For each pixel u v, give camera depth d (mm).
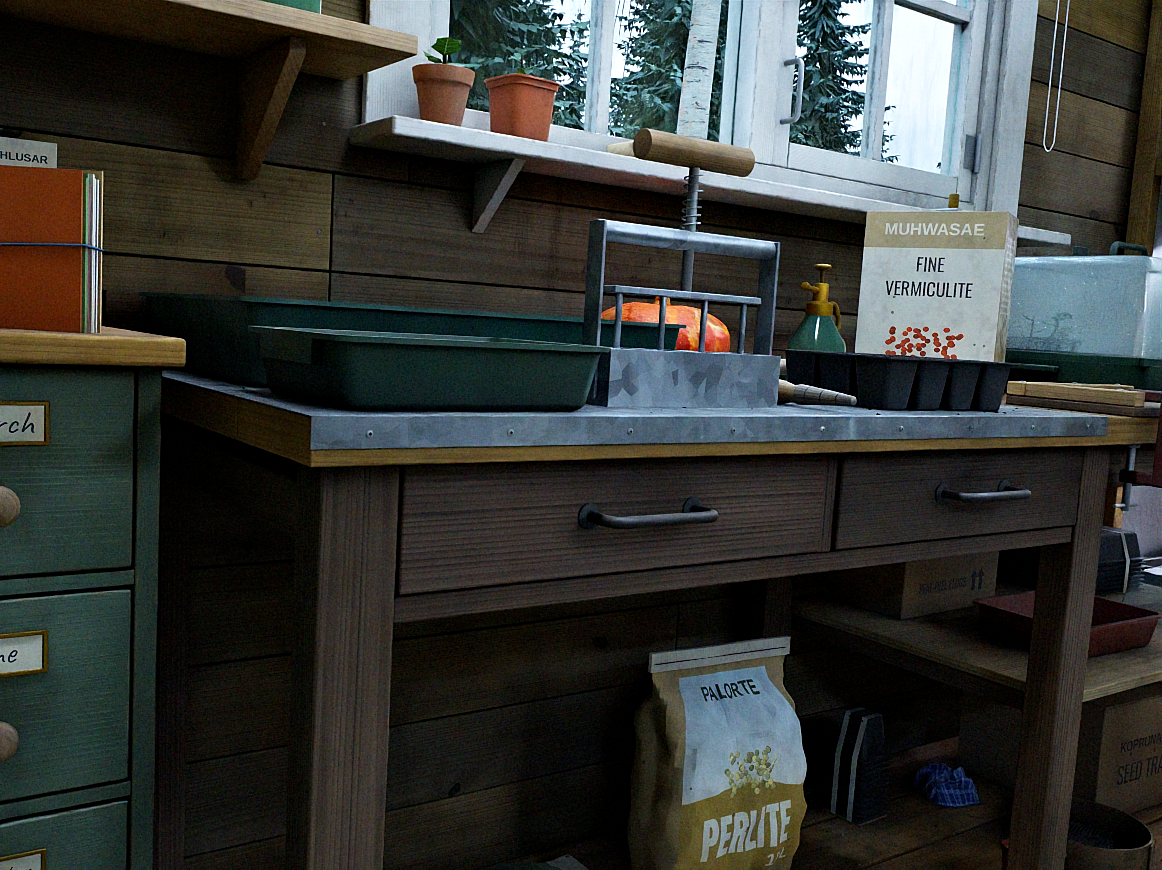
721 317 1704
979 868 1609
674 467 926
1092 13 2179
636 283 1598
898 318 1593
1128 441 1296
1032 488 1243
